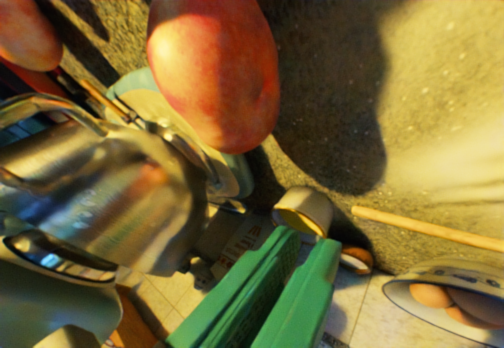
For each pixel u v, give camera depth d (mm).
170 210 177
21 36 204
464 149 113
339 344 261
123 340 358
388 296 243
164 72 91
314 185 219
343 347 257
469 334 212
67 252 165
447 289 177
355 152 154
